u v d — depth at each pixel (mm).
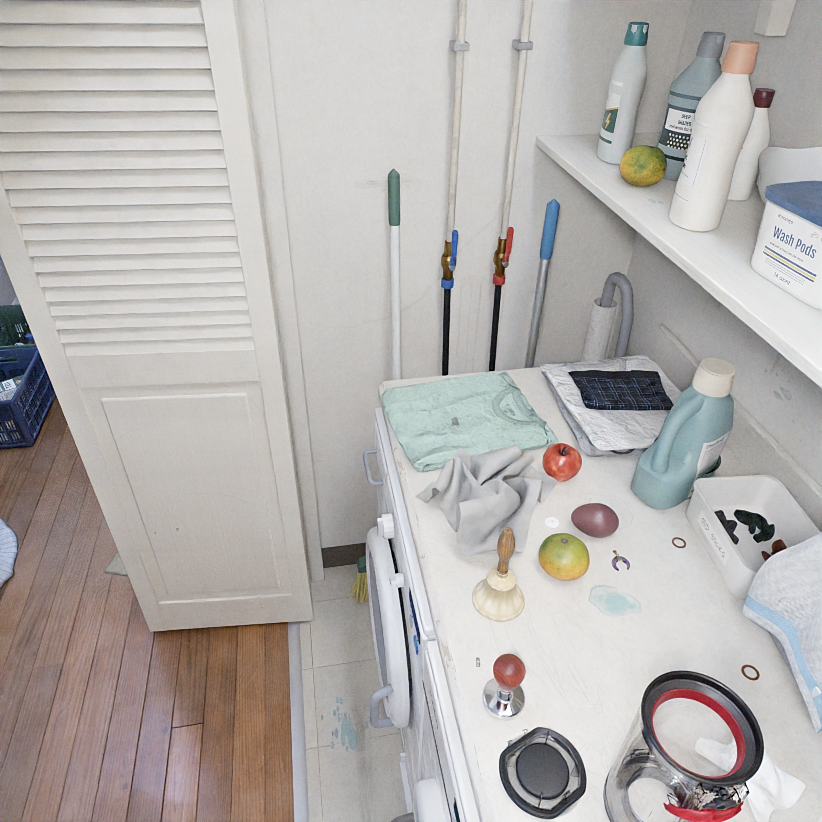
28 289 1259
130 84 1066
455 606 1001
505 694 854
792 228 806
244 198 1190
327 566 2168
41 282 1260
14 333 3173
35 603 2047
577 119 1418
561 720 861
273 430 1527
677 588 1034
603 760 821
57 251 1225
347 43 1251
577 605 1006
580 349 1806
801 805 783
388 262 1544
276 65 1252
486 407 1388
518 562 1072
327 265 1521
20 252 1213
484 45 1296
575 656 936
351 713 1777
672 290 1484
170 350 1375
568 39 1316
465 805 828
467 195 1478
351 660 1904
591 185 1181
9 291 3331
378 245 1513
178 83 1072
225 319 1346
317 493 1962
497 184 1475
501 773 795
